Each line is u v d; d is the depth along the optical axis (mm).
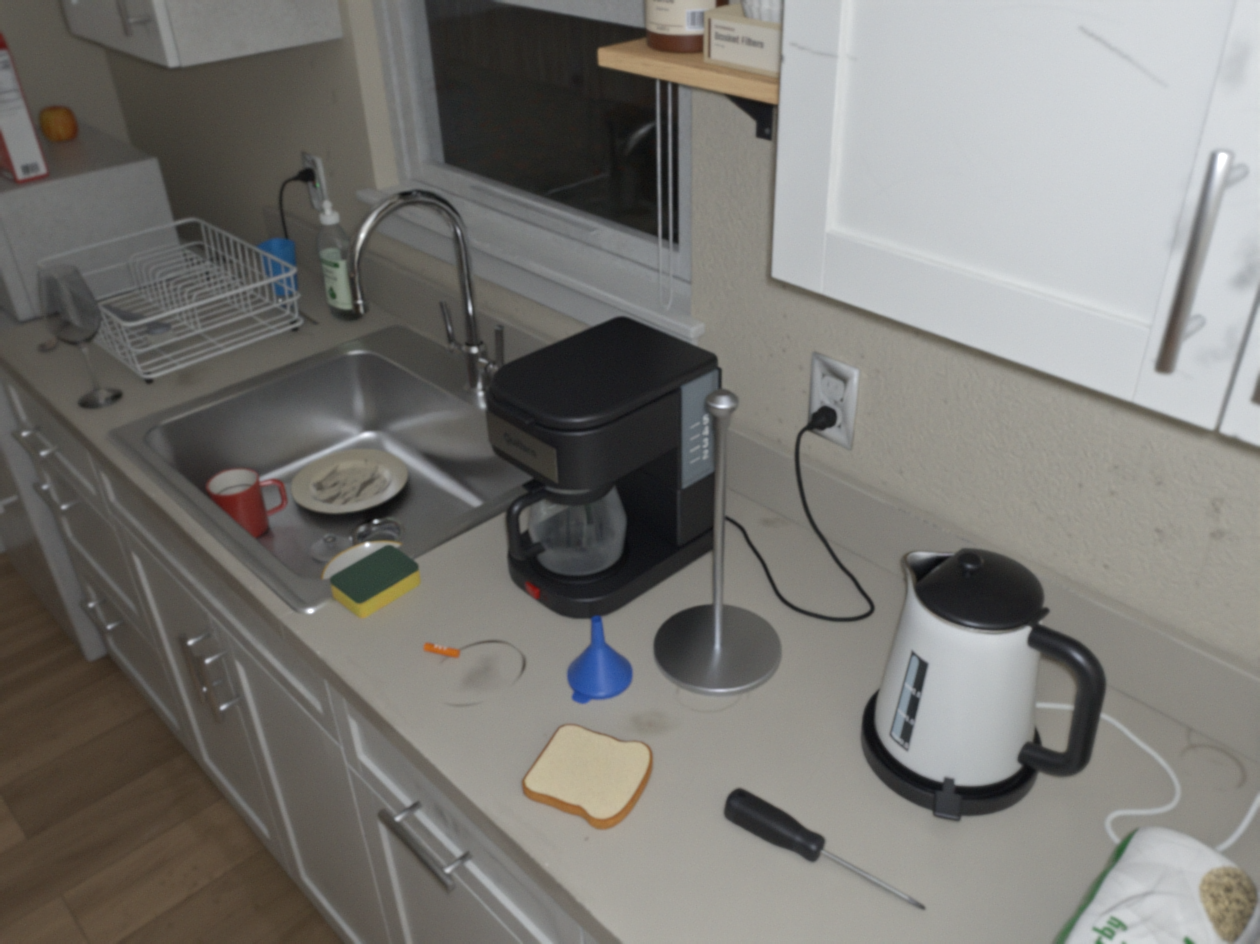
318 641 1290
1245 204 638
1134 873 855
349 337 1991
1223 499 1045
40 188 2124
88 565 2195
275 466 1906
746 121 1290
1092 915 831
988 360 1176
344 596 1324
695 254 1444
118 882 2081
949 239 802
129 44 1767
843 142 837
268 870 2096
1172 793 1071
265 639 1463
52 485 2038
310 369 1892
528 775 1092
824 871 1005
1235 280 659
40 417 1989
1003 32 711
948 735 1022
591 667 1195
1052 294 760
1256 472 1011
